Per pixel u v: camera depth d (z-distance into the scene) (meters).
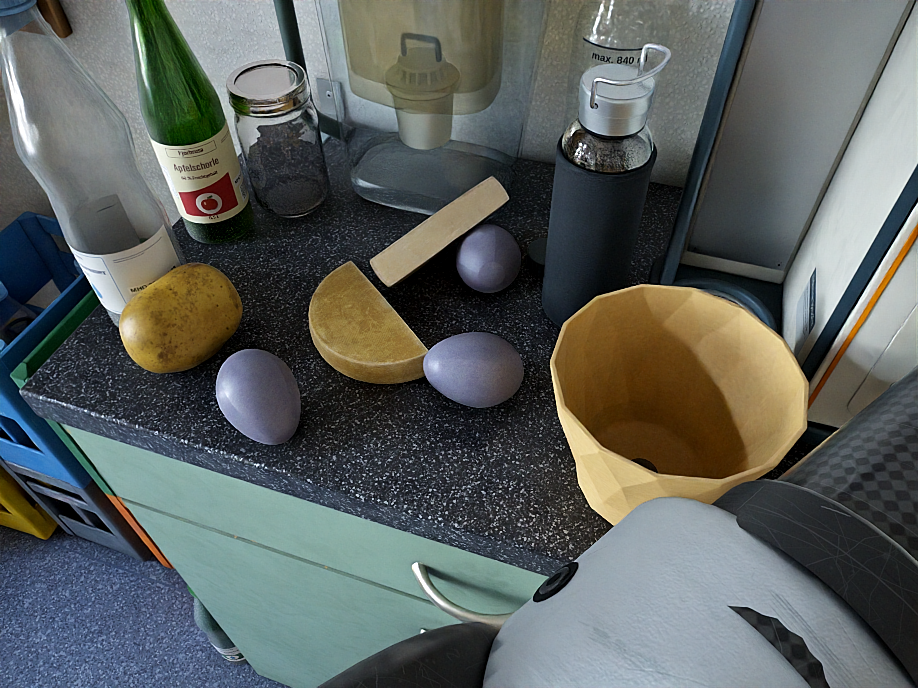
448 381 0.525
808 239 0.559
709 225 0.590
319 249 0.688
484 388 0.522
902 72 0.422
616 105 0.456
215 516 0.672
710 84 0.676
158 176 1.036
